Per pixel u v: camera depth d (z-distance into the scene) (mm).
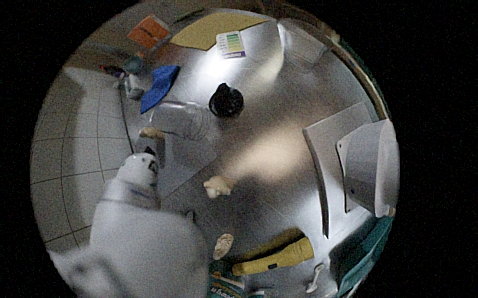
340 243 96
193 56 167
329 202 106
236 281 155
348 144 78
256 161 158
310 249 98
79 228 70
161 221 53
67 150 86
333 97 85
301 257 102
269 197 156
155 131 189
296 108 122
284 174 144
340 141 86
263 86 135
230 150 170
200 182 196
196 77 173
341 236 97
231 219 183
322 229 120
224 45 136
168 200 233
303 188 134
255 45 116
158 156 223
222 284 138
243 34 115
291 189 142
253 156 158
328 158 103
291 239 145
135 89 211
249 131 155
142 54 226
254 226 169
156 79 187
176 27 167
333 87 78
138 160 110
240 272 159
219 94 127
